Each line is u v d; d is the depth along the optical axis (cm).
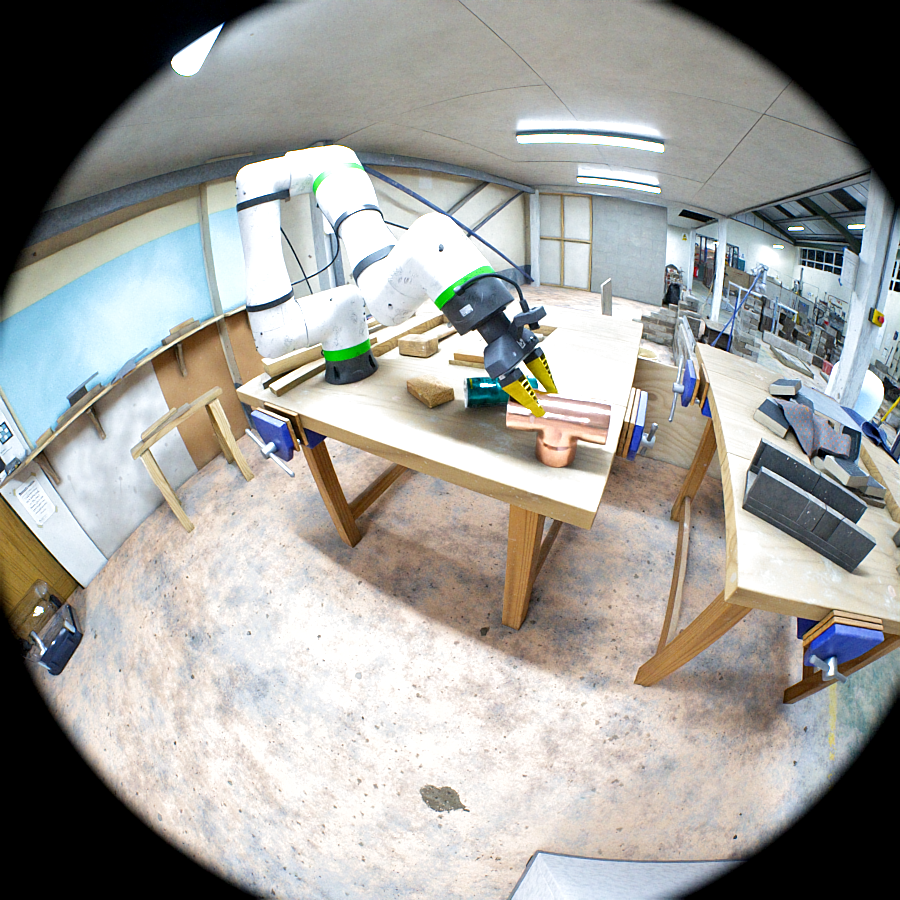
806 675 51.1
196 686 76.0
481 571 133.8
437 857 38.1
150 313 123.0
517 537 79.0
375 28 33.9
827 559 29.5
